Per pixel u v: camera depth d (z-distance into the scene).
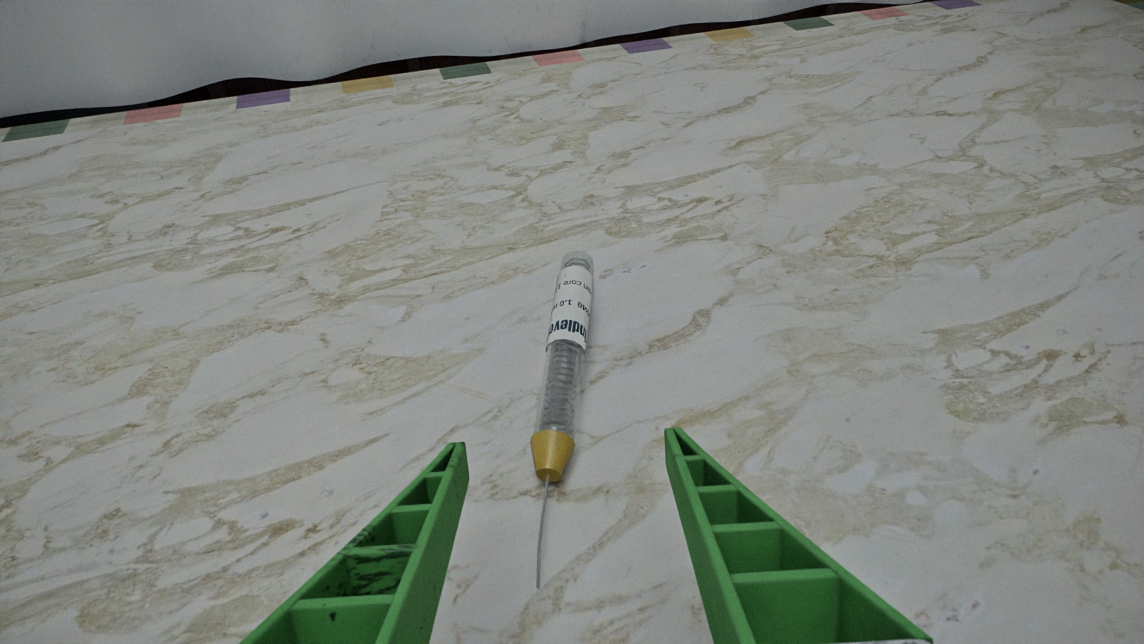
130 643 0.189
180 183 0.376
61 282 0.312
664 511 0.216
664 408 0.247
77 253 0.329
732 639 0.099
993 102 0.426
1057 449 0.229
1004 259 0.307
